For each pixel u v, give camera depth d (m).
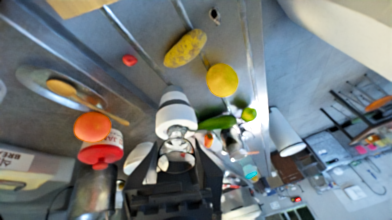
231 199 1.640
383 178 3.682
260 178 2.177
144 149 0.418
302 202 4.062
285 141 2.030
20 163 0.318
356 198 3.624
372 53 0.677
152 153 0.195
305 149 4.529
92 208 0.398
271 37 1.346
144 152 0.409
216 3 0.260
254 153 1.015
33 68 0.211
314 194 4.045
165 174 0.526
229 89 0.338
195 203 0.148
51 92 0.249
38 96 0.252
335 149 3.840
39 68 0.214
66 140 0.356
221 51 0.338
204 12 0.266
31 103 0.258
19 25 0.181
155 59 0.311
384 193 3.413
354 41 0.712
